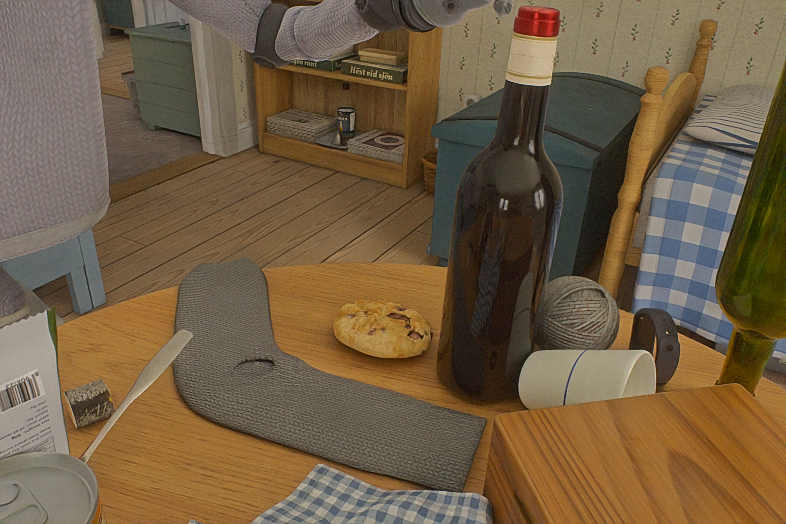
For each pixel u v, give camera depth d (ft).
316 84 10.391
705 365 1.927
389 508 1.369
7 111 2.315
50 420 1.091
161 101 10.889
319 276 2.309
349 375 1.834
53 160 2.474
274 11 3.173
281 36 3.095
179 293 2.153
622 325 2.098
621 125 6.670
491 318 1.612
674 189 5.178
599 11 7.932
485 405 1.743
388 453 1.545
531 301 1.613
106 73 14.685
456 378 1.729
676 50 7.679
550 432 1.241
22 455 1.062
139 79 10.945
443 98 9.459
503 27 8.603
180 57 10.264
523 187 1.476
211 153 10.283
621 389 1.461
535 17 1.377
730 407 1.320
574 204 6.075
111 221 8.137
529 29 1.387
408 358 1.911
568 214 6.145
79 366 1.831
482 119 6.383
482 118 6.395
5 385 0.994
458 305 1.650
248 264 2.318
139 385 1.562
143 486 1.469
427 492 1.396
